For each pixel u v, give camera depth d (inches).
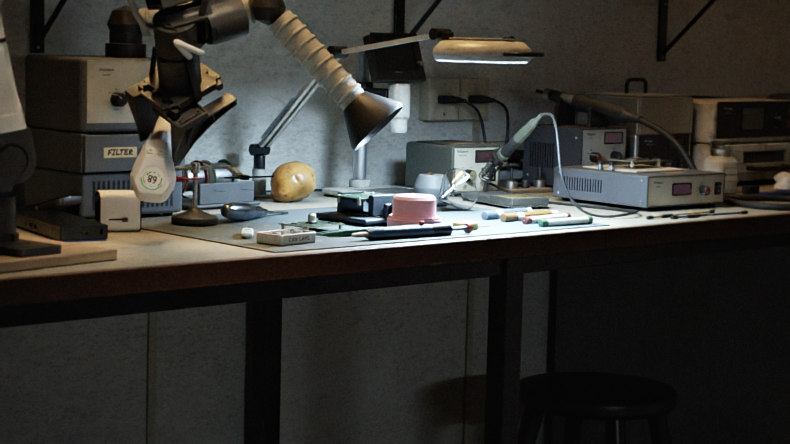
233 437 128.86
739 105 143.41
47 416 117.98
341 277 99.19
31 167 86.90
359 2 132.77
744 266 134.10
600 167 124.88
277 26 105.87
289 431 132.42
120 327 121.18
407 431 140.77
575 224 110.25
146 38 120.22
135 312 89.99
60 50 115.80
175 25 88.99
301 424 133.15
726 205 126.95
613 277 143.91
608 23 152.05
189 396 125.77
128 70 106.23
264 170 123.89
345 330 135.19
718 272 135.96
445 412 143.46
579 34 149.71
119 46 107.26
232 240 97.55
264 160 123.93
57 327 117.79
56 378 118.15
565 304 148.03
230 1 90.39
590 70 151.12
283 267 92.31
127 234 99.68
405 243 98.98
